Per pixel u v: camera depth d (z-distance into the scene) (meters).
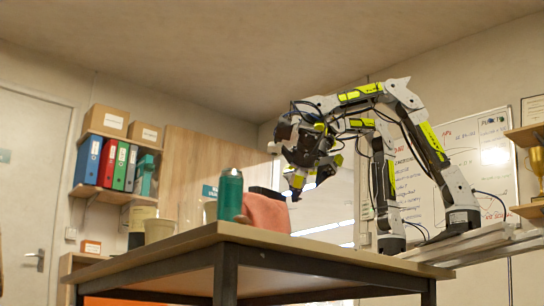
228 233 0.885
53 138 2.780
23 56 2.629
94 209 2.999
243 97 3.616
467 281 2.711
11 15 2.361
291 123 1.178
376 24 2.745
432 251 1.295
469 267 2.711
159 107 3.410
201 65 3.106
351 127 1.477
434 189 2.893
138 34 2.659
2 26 2.445
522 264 2.510
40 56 2.708
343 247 1.116
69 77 2.859
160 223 1.171
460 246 1.179
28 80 2.651
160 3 2.396
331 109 1.215
